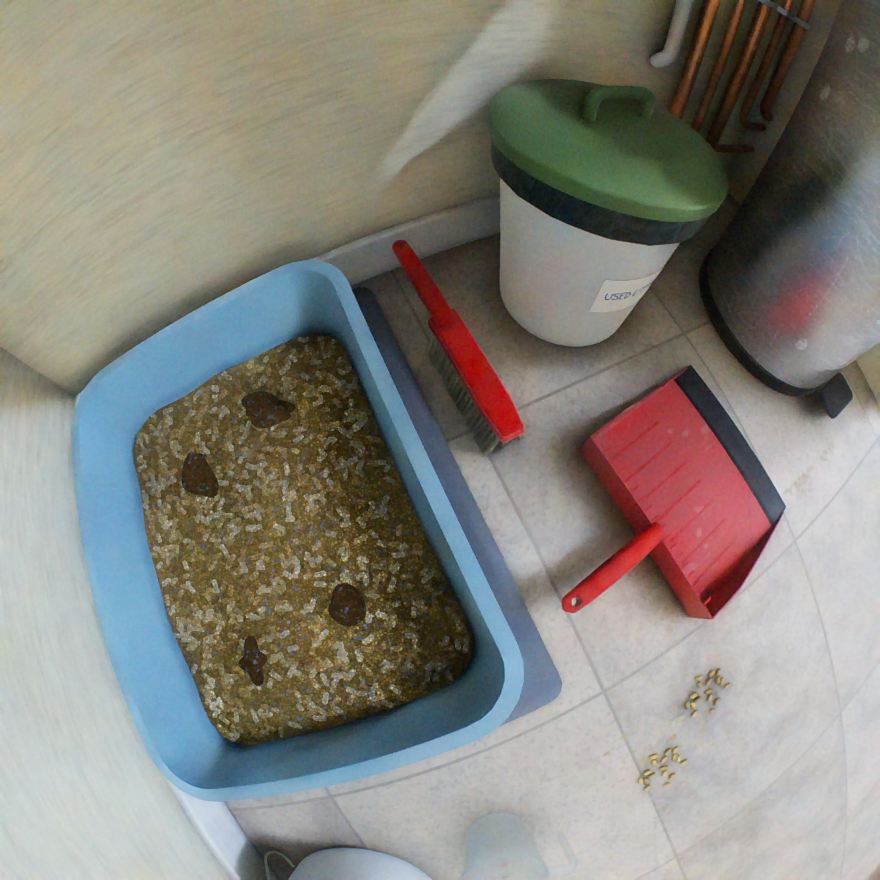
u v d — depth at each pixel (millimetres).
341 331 474
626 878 263
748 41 254
